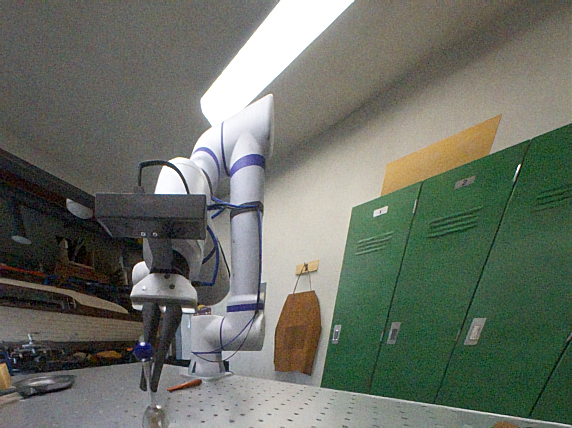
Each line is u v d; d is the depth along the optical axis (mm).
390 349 1196
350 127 1410
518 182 816
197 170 285
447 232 962
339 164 1490
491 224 878
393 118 1268
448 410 474
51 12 949
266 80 1133
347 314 1307
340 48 1079
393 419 427
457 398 1053
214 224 2362
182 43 1054
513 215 839
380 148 1333
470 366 1001
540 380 875
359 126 1378
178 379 877
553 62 913
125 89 1244
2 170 5231
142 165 199
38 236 7410
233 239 652
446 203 949
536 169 786
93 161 1743
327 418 436
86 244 8634
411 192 1015
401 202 1045
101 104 1322
